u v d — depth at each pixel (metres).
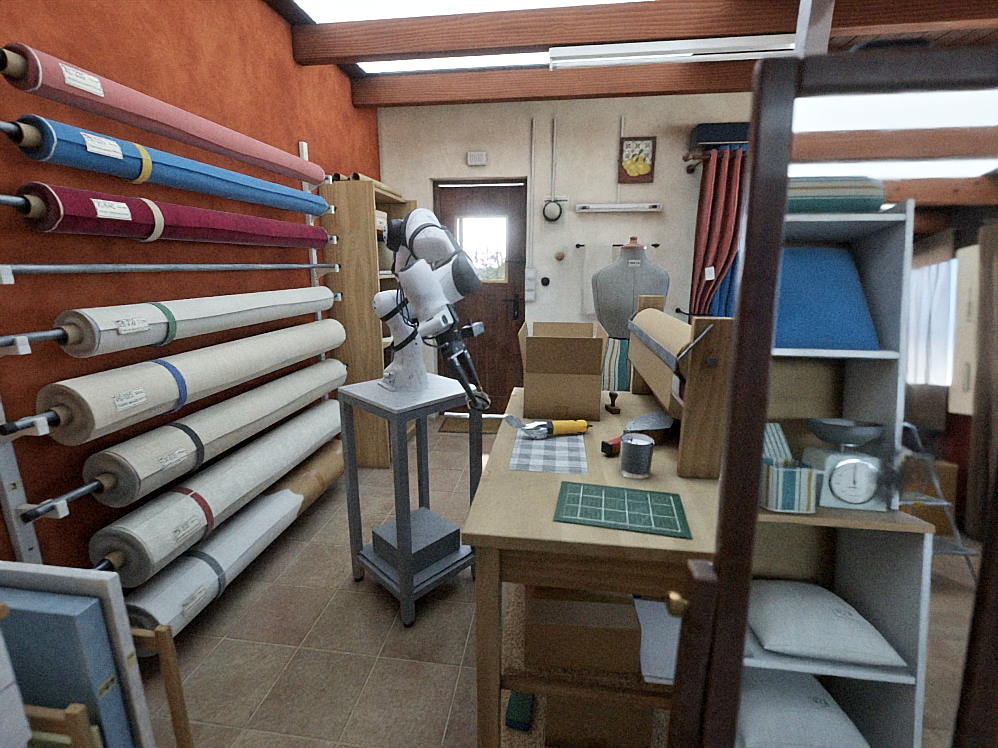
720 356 1.057
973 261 0.529
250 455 1.939
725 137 3.137
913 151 0.524
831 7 0.959
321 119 2.767
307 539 2.327
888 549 0.582
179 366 1.537
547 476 1.140
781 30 2.146
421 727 1.386
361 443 3.108
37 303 1.289
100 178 1.454
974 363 0.542
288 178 2.453
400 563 1.708
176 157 1.525
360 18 2.418
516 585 1.307
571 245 3.620
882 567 0.585
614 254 3.593
